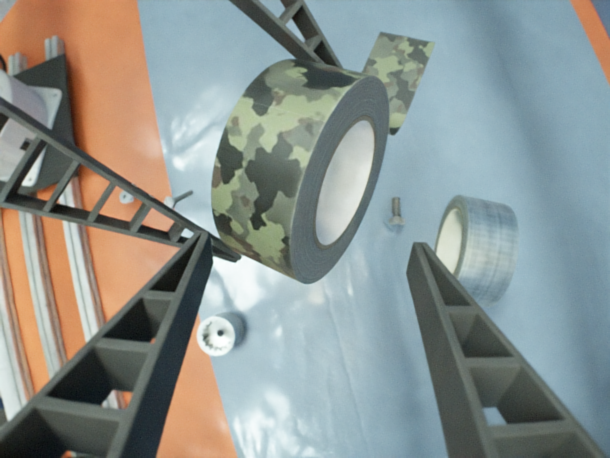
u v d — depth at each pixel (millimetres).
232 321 413
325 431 429
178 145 472
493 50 467
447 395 78
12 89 387
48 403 62
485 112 459
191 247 107
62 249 467
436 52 470
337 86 126
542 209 443
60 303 459
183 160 470
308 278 156
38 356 454
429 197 451
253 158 125
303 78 131
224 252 171
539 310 432
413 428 425
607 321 425
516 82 461
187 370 444
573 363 422
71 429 64
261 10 146
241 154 127
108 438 65
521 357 76
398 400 429
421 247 111
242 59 480
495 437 61
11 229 473
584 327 426
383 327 439
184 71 482
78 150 140
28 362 454
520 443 63
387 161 458
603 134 449
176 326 85
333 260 177
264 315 446
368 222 451
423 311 99
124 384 81
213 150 469
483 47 467
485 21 472
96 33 497
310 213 133
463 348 94
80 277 444
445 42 471
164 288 97
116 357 76
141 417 64
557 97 457
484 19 472
